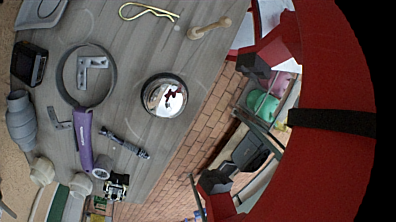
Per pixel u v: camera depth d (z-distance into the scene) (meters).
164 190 1.893
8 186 0.132
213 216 0.058
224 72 1.050
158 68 0.202
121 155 0.289
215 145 1.505
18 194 0.177
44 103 0.191
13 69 0.100
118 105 0.226
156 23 0.161
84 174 0.307
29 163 0.269
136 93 0.219
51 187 0.467
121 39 0.167
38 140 0.232
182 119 0.259
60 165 0.286
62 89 0.177
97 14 0.133
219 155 1.315
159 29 0.167
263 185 0.746
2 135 0.133
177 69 0.207
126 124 0.248
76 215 1.039
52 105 0.198
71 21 0.126
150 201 2.056
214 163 1.376
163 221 2.811
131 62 0.190
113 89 0.199
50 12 0.095
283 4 0.199
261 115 0.979
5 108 0.137
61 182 0.329
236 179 2.090
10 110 0.111
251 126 1.006
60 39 0.138
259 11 0.244
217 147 1.530
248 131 1.190
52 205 0.919
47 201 0.398
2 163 0.124
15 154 0.196
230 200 0.069
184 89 0.202
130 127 0.253
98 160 0.263
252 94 1.075
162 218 2.655
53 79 0.173
